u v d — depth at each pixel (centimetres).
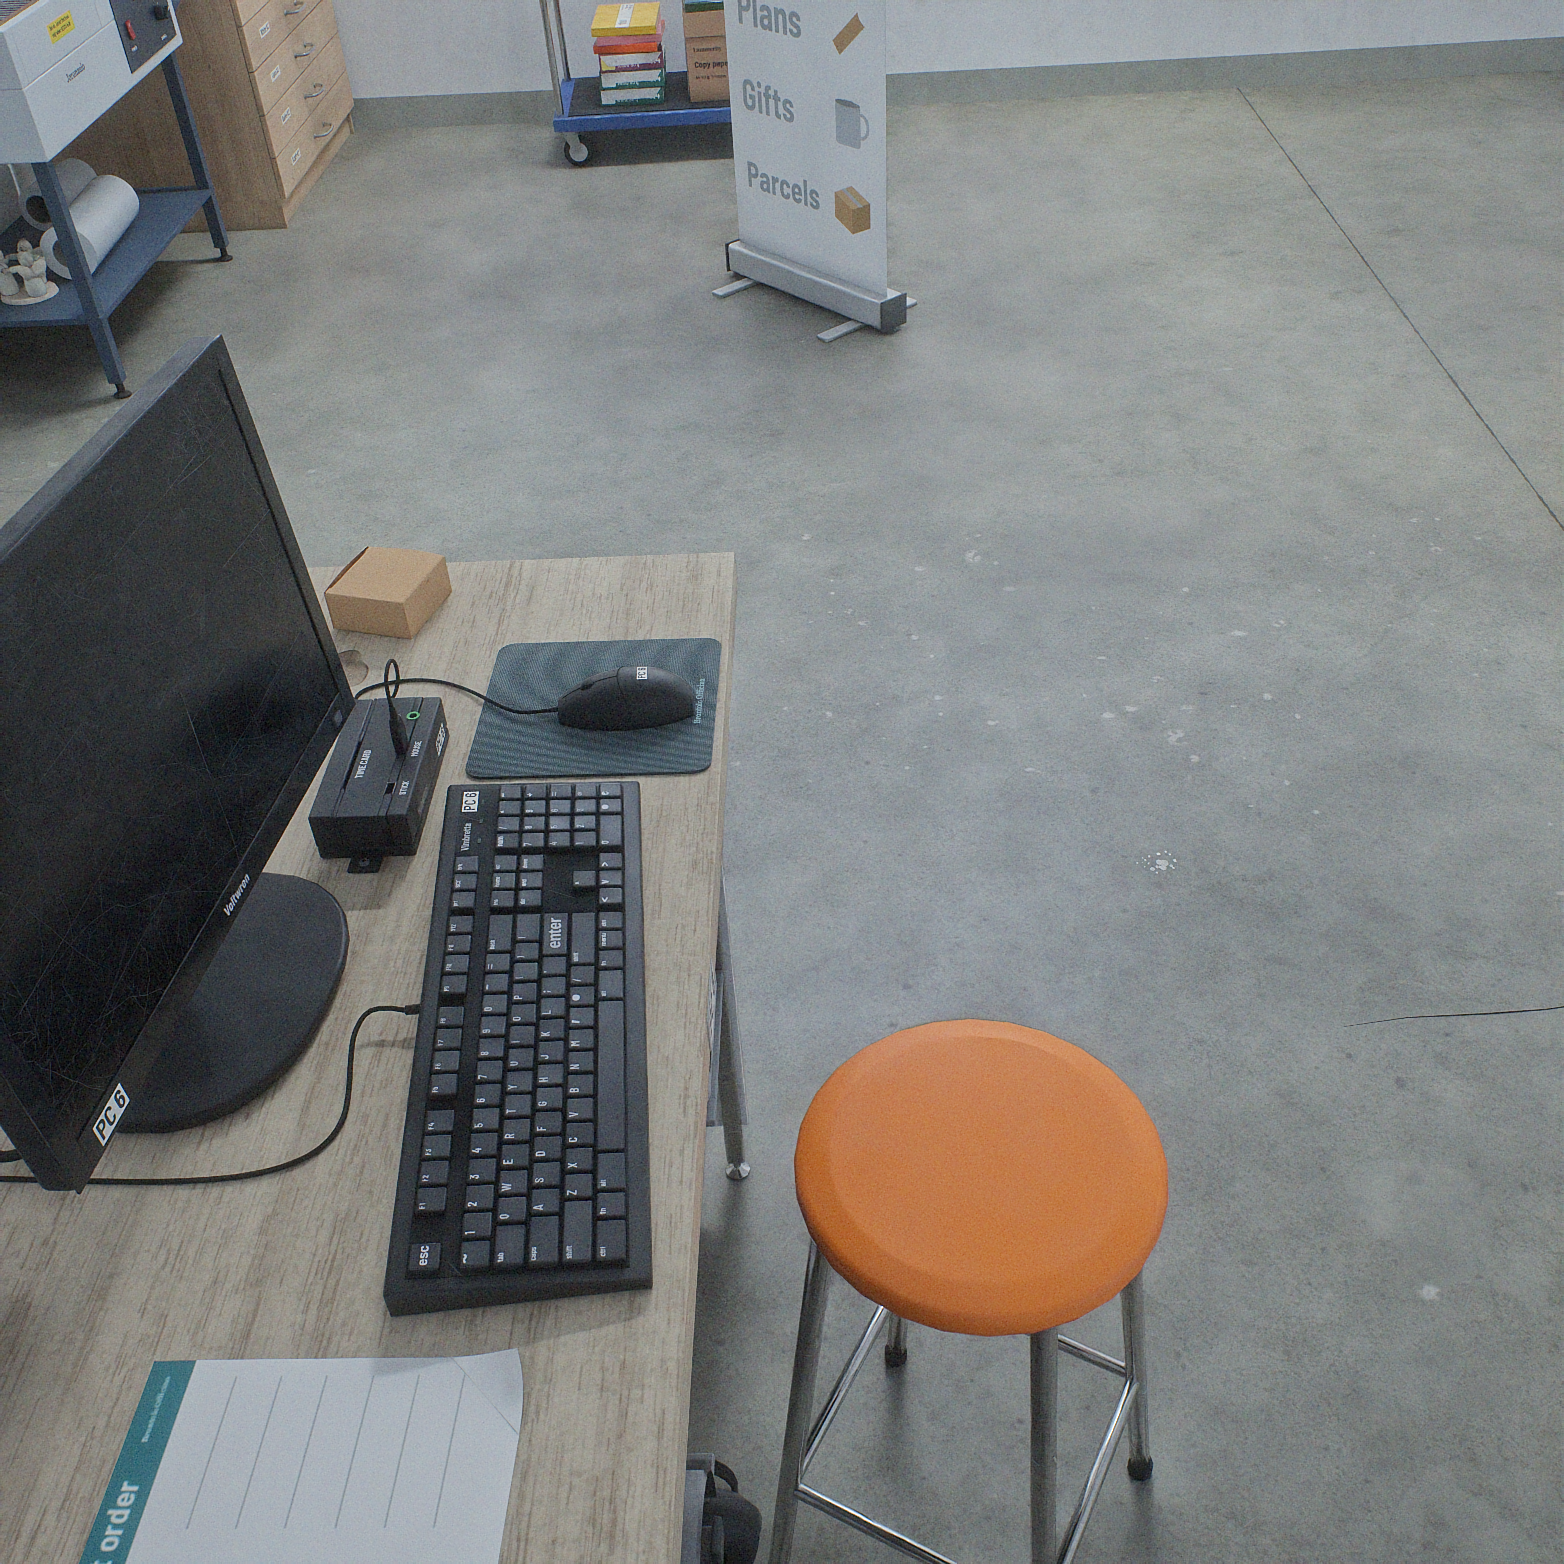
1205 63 559.1
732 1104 197.9
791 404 385.4
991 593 315.1
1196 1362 184.5
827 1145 130.1
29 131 360.4
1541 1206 198.9
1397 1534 168.4
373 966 109.5
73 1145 83.8
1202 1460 175.4
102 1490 81.2
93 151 483.8
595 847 115.4
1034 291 432.3
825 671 296.8
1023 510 340.1
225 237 475.2
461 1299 87.1
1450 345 392.9
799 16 389.3
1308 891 244.6
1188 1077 217.3
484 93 566.6
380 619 140.9
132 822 89.8
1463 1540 167.7
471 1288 86.9
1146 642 299.2
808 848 257.9
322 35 534.3
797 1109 216.0
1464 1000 225.9
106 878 87.2
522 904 110.0
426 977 105.0
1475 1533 168.2
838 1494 174.3
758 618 312.0
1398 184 481.6
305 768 110.2
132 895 89.7
